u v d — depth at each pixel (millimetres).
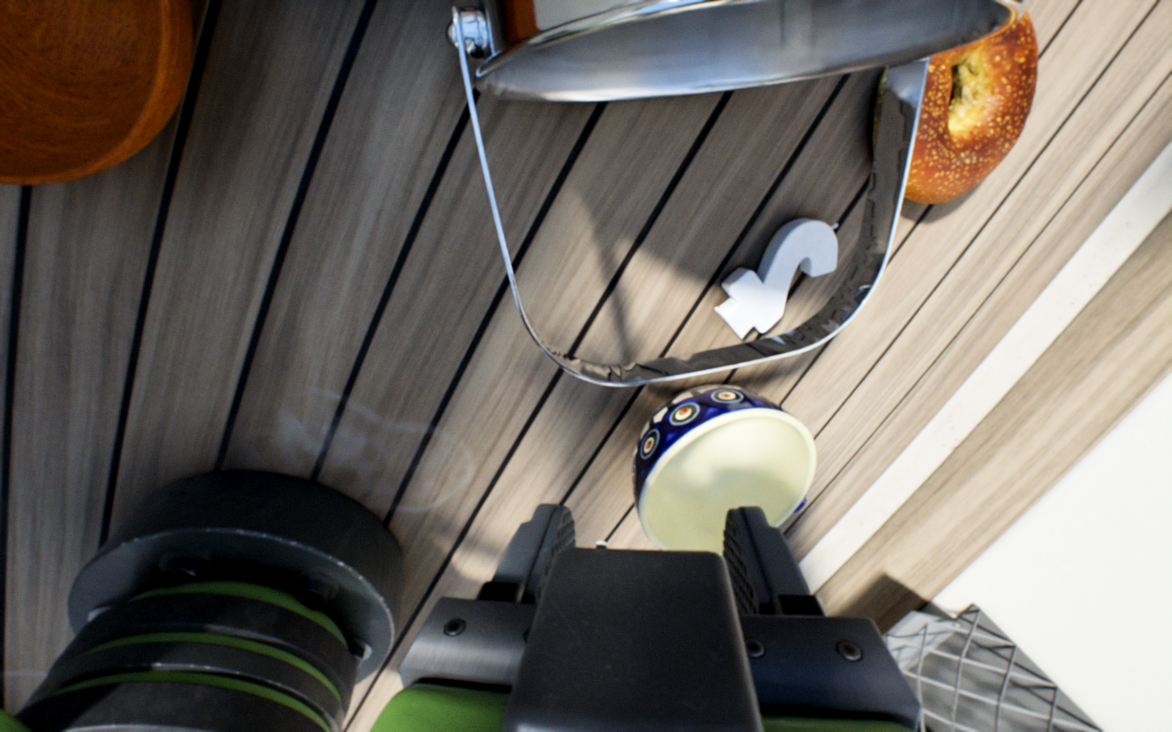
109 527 249
